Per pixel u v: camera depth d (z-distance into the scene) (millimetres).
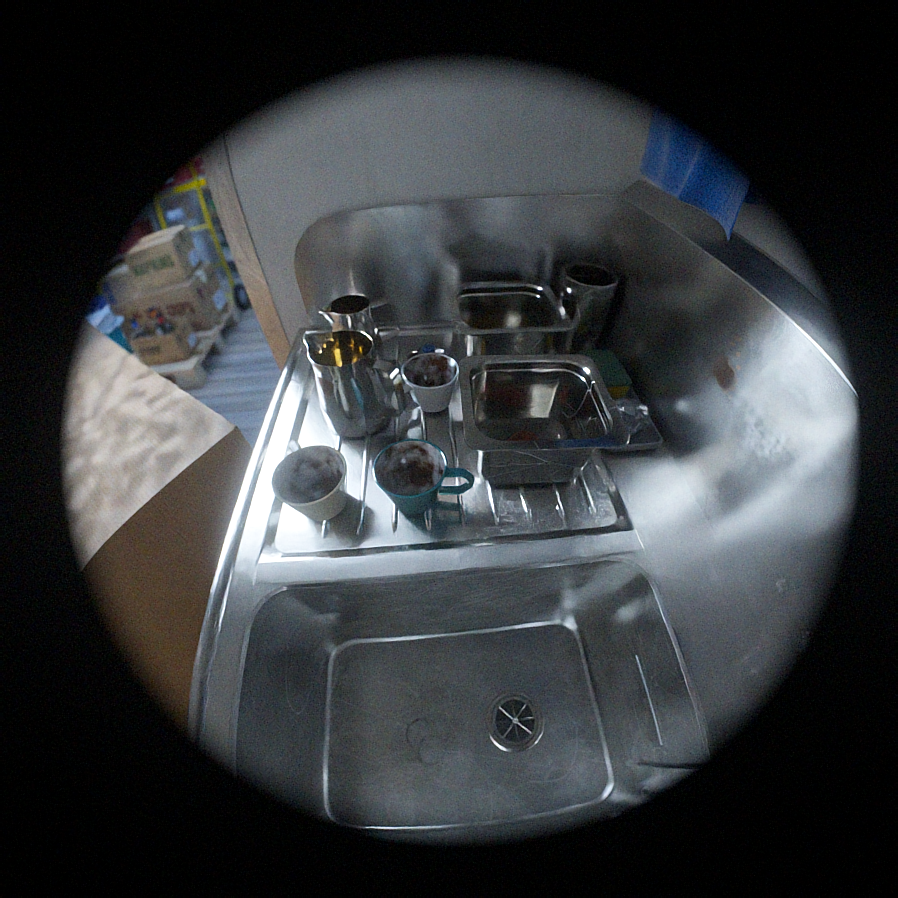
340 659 517
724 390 362
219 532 521
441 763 431
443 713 473
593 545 383
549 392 479
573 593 457
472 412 378
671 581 355
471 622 514
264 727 308
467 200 512
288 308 632
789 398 282
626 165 493
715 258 349
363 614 436
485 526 403
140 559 410
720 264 343
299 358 597
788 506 289
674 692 311
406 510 395
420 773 422
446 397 495
